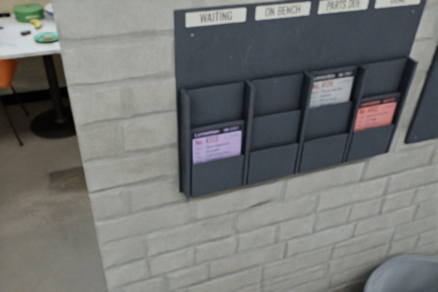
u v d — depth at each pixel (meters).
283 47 0.786
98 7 0.634
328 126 0.913
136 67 0.709
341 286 1.392
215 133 0.813
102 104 0.725
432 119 1.048
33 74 3.443
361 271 1.384
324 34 0.802
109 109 0.735
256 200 1.005
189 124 0.768
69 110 3.444
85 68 0.679
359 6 0.794
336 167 1.042
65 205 2.573
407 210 1.271
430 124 1.056
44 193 2.655
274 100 0.835
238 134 0.835
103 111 0.733
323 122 0.901
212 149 0.831
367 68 0.850
